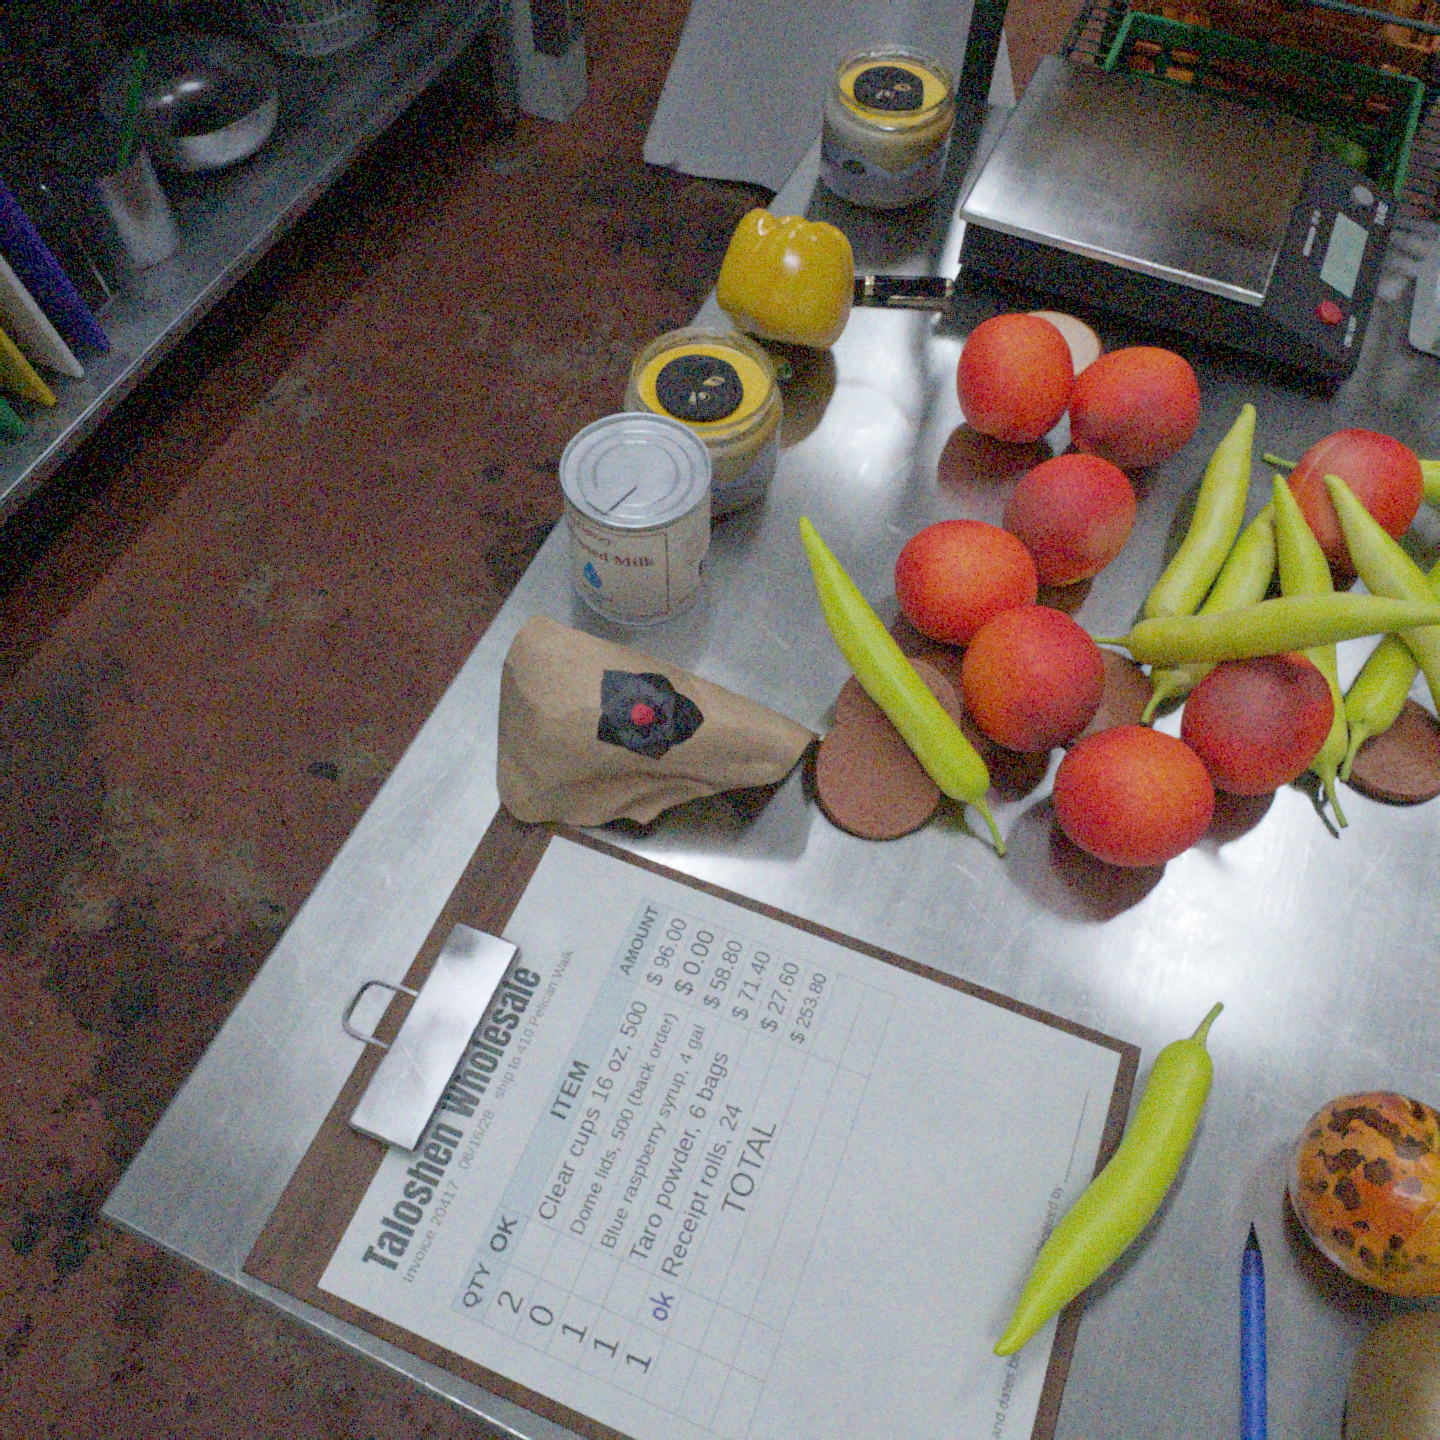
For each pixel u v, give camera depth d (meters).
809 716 0.653
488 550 1.797
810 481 0.738
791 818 0.622
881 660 0.601
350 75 1.954
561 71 2.244
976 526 0.646
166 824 1.564
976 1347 0.497
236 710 1.652
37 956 1.472
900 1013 0.568
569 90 2.296
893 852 0.613
